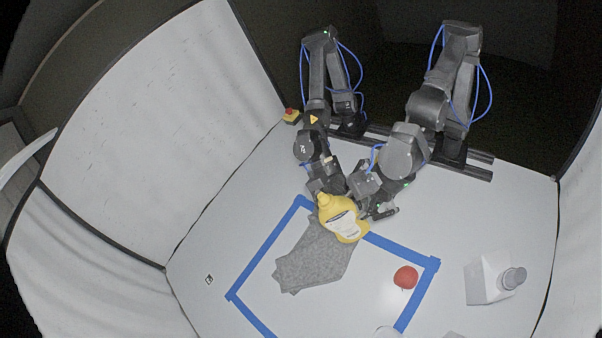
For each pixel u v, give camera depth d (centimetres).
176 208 77.4
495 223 44.2
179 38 59.8
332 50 60.8
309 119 52.4
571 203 26.1
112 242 49.6
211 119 82.5
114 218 52.7
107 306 24.0
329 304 48.5
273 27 156.6
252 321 49.8
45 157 21.8
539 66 162.5
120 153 52.7
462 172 58.0
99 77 37.1
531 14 119.2
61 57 34.2
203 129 81.3
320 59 52.4
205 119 80.5
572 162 28.5
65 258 19.3
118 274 41.8
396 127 27.8
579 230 17.8
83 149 38.8
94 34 50.2
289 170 87.3
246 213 79.9
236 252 69.1
